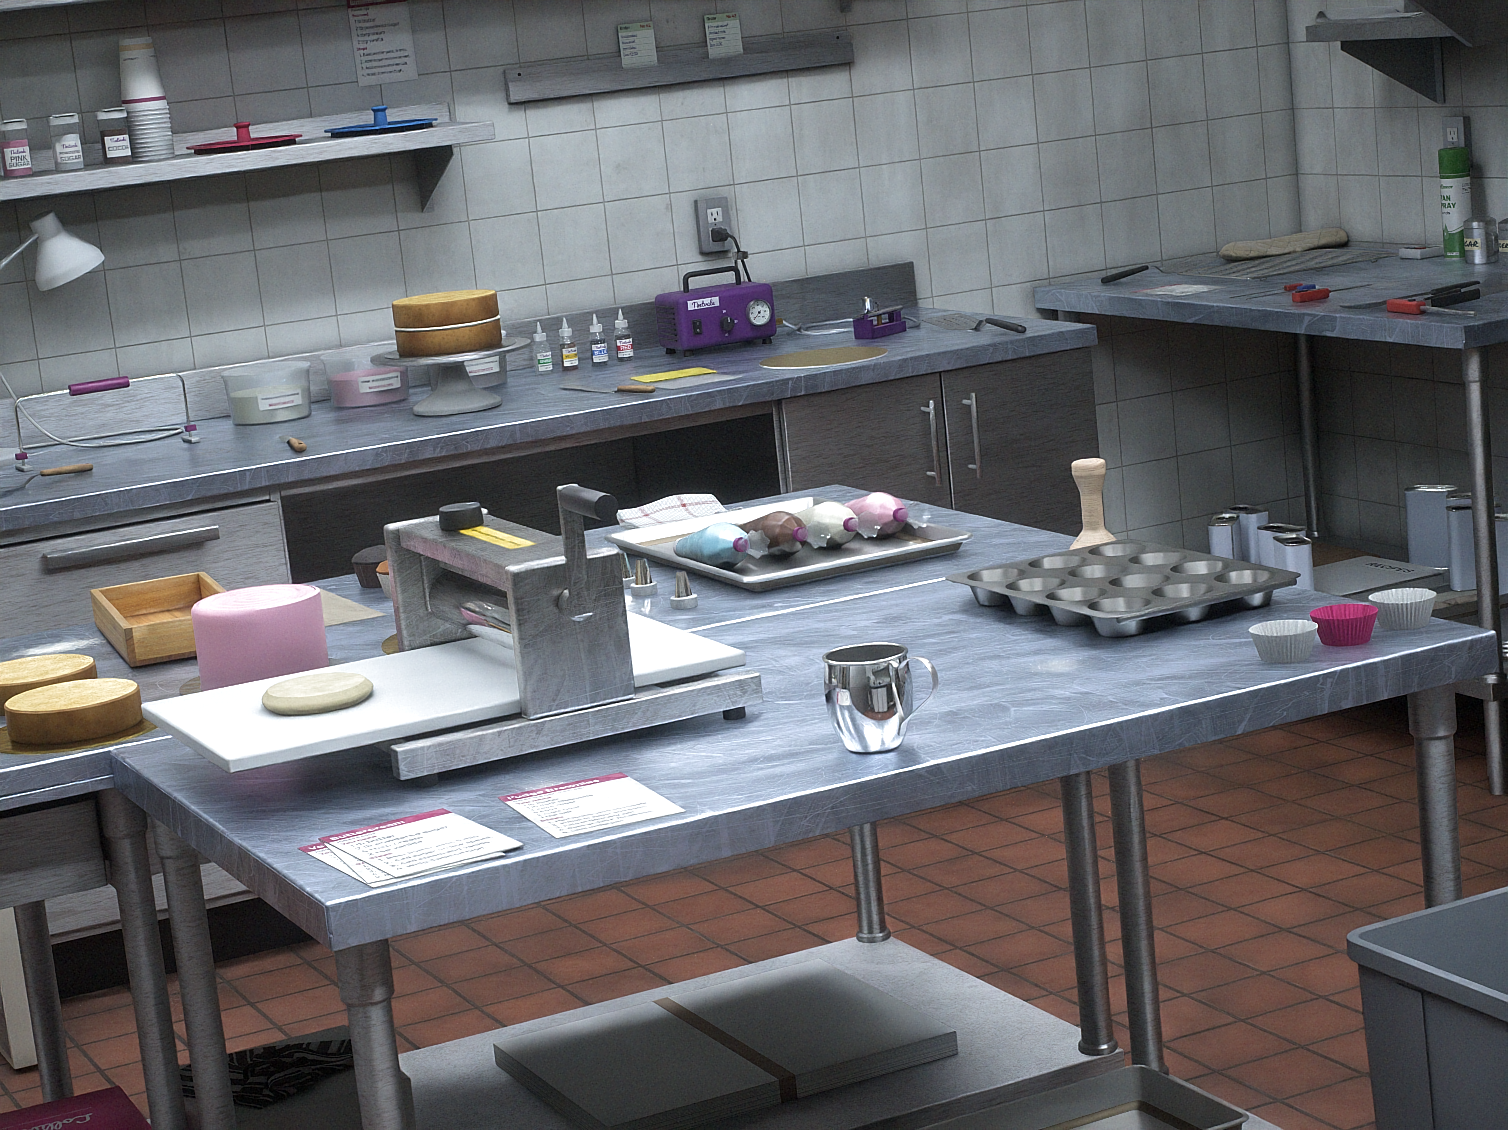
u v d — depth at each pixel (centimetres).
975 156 670.5
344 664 329.1
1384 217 682.8
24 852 336.7
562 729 303.7
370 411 585.4
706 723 312.2
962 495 596.3
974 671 322.7
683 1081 394.1
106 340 590.1
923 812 598.2
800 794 282.3
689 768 295.1
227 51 593.3
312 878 270.7
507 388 598.5
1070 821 391.8
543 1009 505.2
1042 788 606.4
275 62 597.8
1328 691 307.9
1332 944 496.8
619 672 305.7
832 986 424.8
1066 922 521.9
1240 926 510.4
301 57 600.0
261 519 533.5
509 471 629.5
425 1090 409.9
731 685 311.6
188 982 328.0
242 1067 385.6
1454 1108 298.6
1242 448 712.3
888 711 291.2
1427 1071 300.9
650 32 631.2
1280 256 677.9
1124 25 683.1
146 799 316.5
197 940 327.3
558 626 302.1
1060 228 682.5
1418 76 655.5
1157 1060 386.1
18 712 332.8
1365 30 632.3
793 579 376.4
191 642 370.1
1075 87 679.5
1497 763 568.4
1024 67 673.1
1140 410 698.3
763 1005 419.9
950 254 670.9
